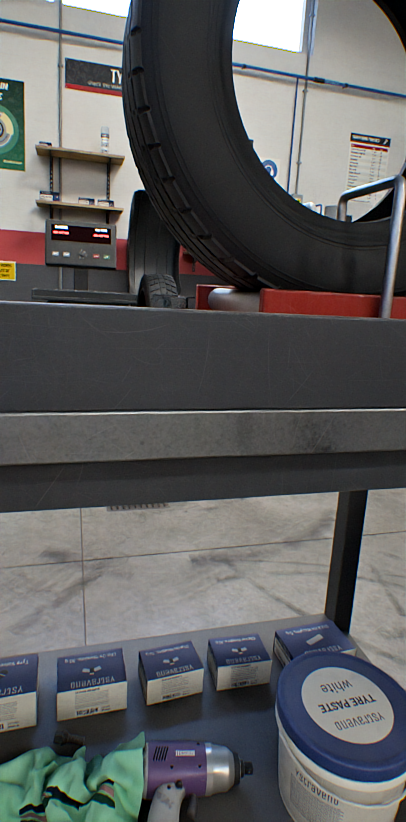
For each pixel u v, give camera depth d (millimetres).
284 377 406
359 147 4164
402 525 2119
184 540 1887
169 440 391
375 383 431
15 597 1496
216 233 621
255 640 1059
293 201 649
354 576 1193
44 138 3530
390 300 594
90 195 3689
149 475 441
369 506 2289
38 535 1860
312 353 409
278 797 789
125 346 366
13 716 872
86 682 915
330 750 690
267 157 3979
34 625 1382
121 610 1466
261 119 3904
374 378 429
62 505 426
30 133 3500
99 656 980
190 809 731
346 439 435
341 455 491
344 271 666
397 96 4103
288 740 731
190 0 548
